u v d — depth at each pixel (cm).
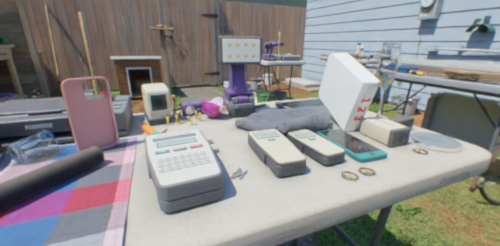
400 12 362.6
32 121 48.6
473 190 162.8
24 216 30.7
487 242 121.5
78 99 45.3
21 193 32.4
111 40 440.0
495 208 147.7
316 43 555.9
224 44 66.7
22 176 33.4
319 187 38.3
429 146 52.9
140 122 67.3
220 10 498.8
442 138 56.6
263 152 44.2
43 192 35.6
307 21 577.4
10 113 50.0
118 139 51.7
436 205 149.6
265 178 40.5
